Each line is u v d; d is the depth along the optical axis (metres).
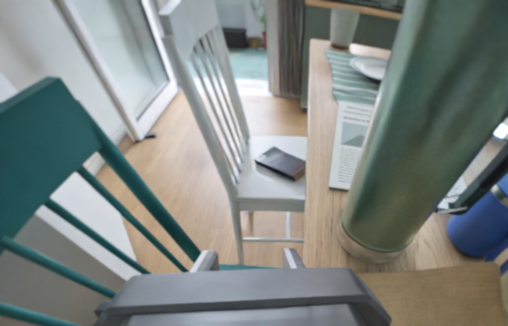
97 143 0.246
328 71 0.528
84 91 1.119
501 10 0.073
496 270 0.203
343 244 0.272
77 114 0.213
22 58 0.804
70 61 1.008
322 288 0.086
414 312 0.248
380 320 0.094
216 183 1.324
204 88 0.483
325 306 0.081
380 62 0.557
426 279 0.254
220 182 1.330
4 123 0.160
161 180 1.304
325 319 0.076
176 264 0.451
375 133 0.151
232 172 0.668
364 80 0.518
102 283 0.747
